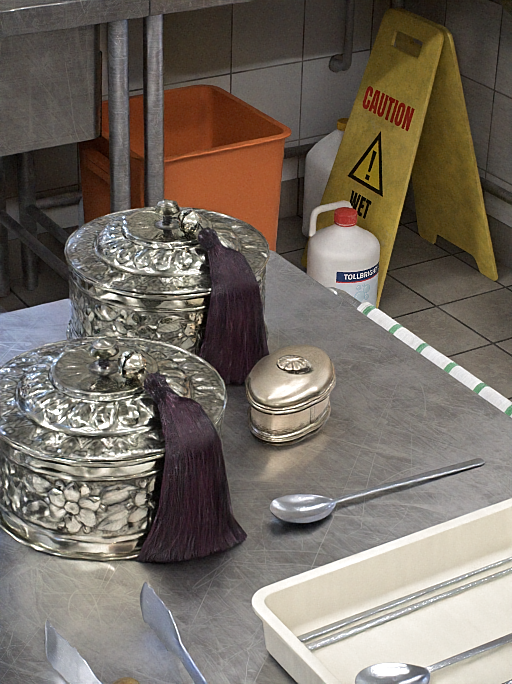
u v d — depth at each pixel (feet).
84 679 3.545
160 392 3.981
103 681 3.609
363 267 10.735
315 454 4.491
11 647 3.707
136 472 3.923
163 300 4.713
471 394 4.818
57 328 5.127
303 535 4.139
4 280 11.389
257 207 10.113
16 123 8.858
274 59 12.149
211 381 4.227
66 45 8.808
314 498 4.264
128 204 9.324
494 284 11.855
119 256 4.811
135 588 3.919
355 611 3.838
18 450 3.952
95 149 10.070
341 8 12.284
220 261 4.747
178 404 3.969
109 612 3.832
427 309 11.458
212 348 4.769
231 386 4.822
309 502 4.256
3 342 5.033
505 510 4.020
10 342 5.034
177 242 4.824
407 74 11.058
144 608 3.763
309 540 4.119
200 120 10.823
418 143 11.891
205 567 4.004
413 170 12.161
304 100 12.471
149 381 3.994
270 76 12.197
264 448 4.513
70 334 5.084
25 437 3.951
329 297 5.378
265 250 4.980
